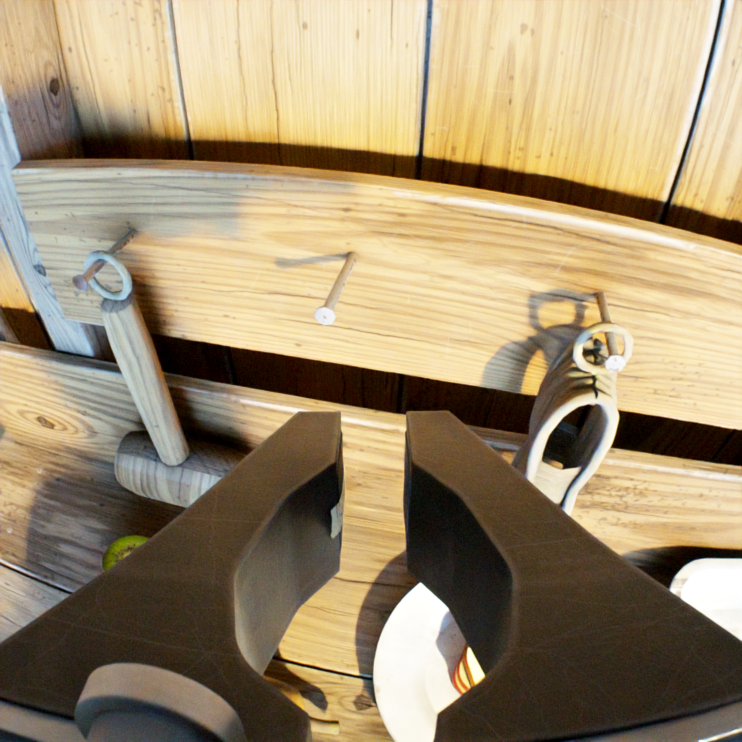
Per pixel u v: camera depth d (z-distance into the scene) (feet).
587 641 0.204
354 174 0.856
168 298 1.095
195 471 1.294
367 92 0.970
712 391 0.975
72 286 1.126
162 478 1.301
